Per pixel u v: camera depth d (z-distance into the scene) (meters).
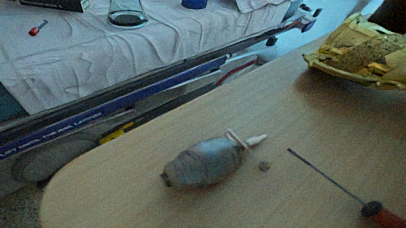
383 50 0.232
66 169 0.179
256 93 0.267
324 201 0.179
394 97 0.286
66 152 0.720
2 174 0.633
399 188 0.194
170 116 0.229
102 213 0.158
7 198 0.831
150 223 0.156
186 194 0.173
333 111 0.257
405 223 0.152
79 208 0.159
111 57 0.538
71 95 0.544
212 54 0.804
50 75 0.471
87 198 0.164
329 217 0.170
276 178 0.190
